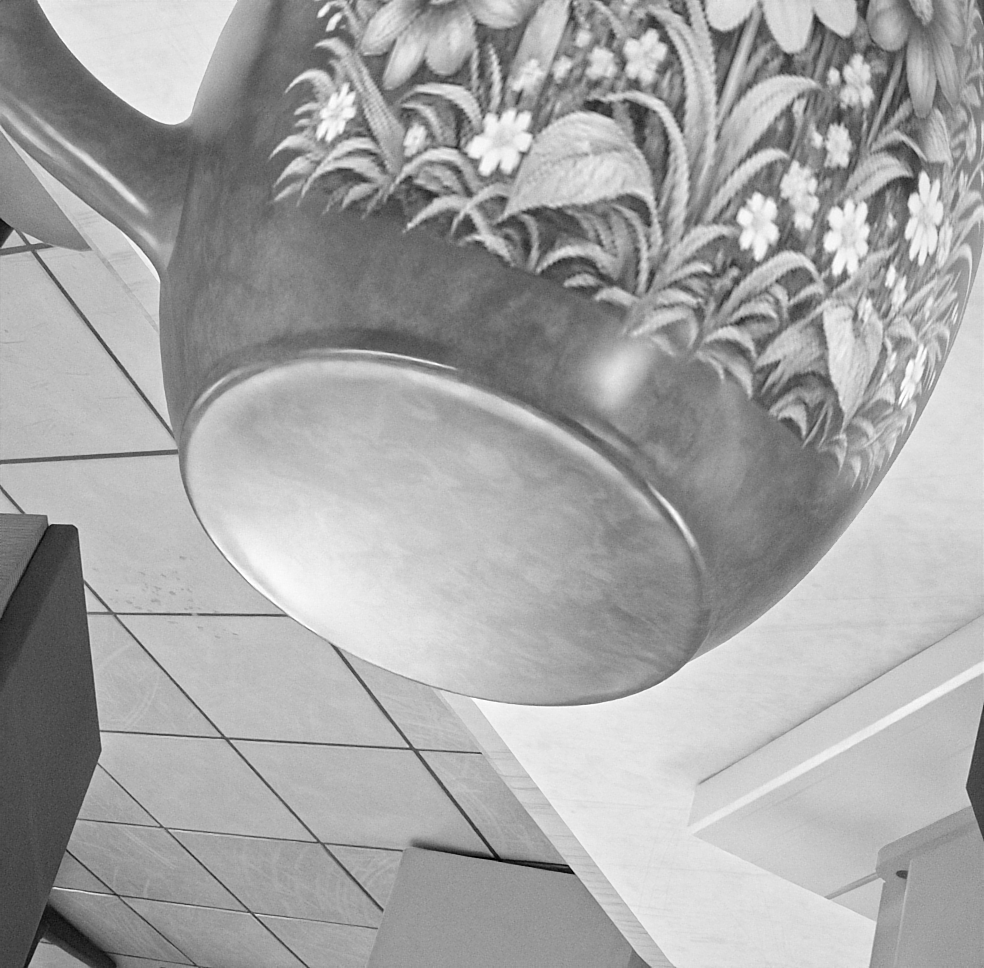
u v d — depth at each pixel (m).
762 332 0.160
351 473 0.175
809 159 0.163
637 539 0.167
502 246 0.156
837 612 0.379
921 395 0.185
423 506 0.175
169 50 0.303
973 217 0.186
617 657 0.185
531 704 0.200
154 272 0.357
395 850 2.532
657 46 0.160
